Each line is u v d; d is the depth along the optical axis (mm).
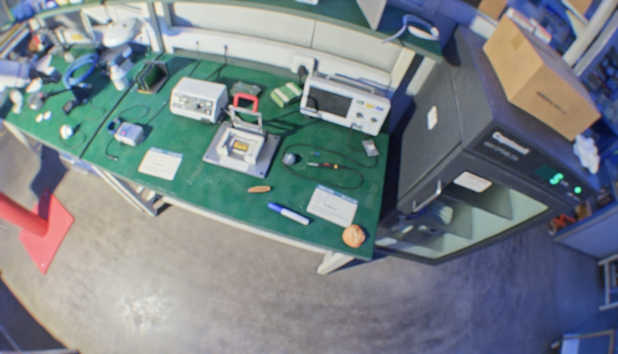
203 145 891
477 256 1628
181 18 988
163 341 1155
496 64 553
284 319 1325
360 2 637
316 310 1369
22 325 882
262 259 1468
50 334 950
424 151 805
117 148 840
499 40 529
